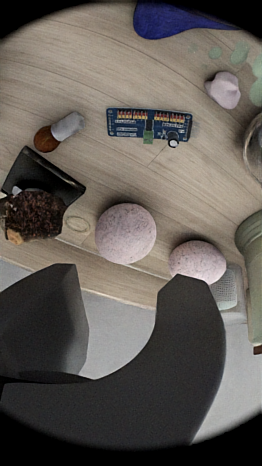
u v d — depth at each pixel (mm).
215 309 68
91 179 196
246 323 431
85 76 114
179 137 146
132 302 305
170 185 191
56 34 83
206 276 219
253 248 198
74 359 100
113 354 263
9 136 157
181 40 85
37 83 116
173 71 106
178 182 187
